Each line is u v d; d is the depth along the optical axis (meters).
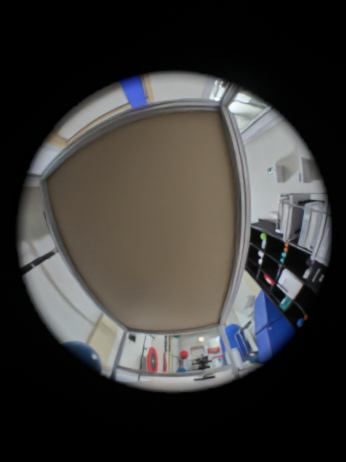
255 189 1.308
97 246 0.464
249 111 1.173
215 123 0.276
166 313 0.671
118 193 0.380
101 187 0.366
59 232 0.432
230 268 0.519
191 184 0.376
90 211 0.400
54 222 0.399
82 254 0.484
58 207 0.378
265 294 0.957
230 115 0.223
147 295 0.585
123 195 0.384
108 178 0.355
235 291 0.535
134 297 0.598
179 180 0.371
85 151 0.296
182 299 0.601
